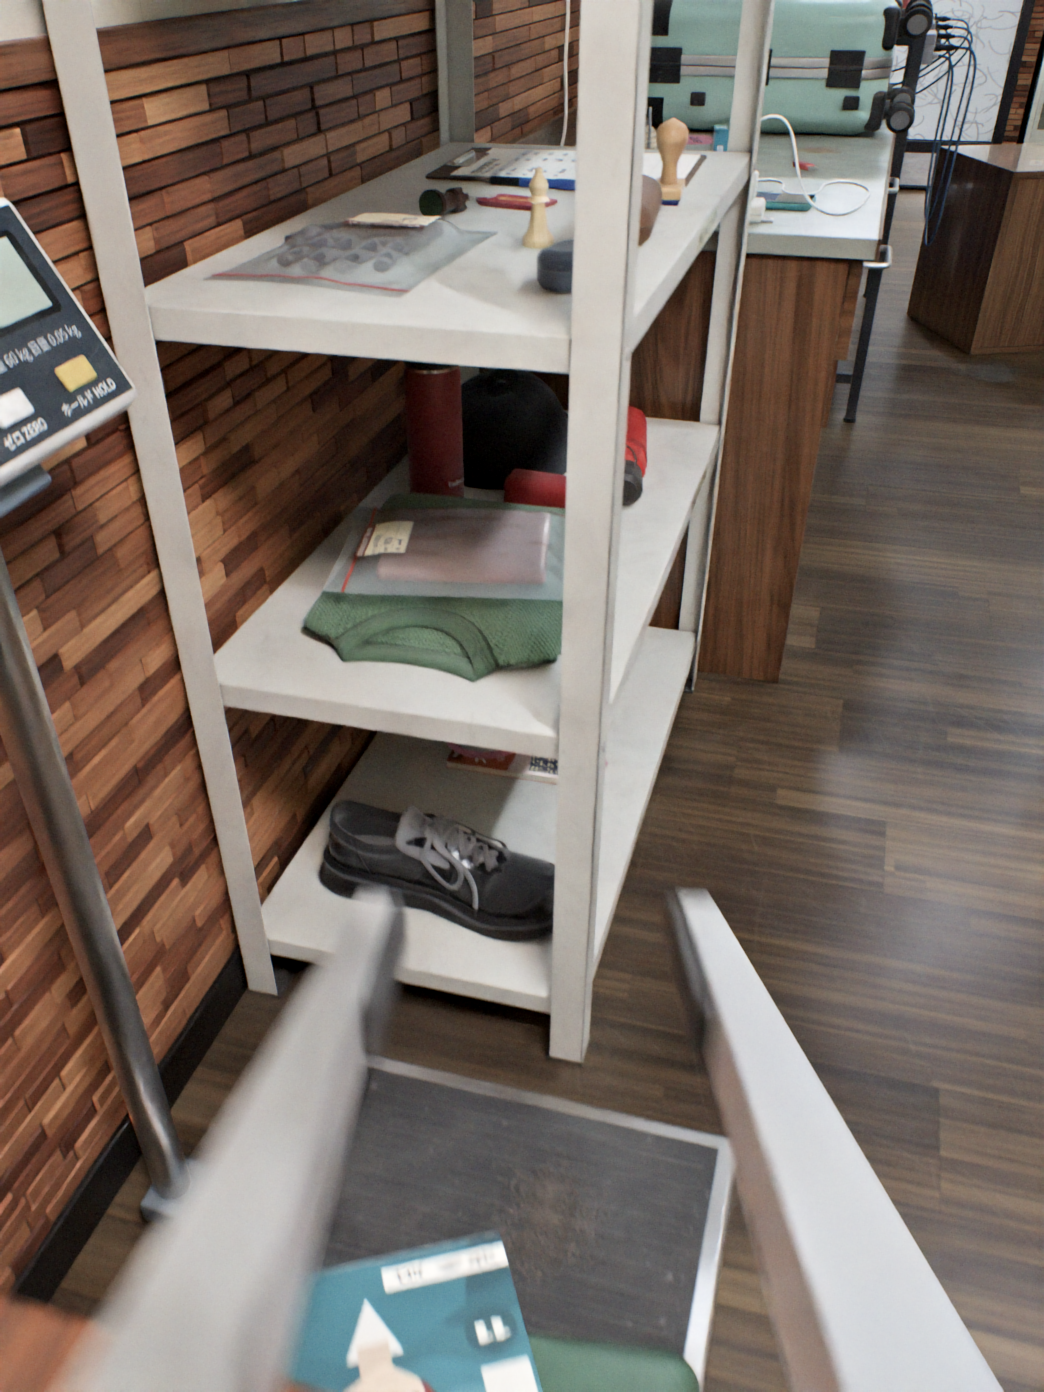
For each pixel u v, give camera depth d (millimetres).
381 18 1274
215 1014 1295
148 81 901
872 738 1775
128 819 1058
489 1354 568
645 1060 1277
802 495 1706
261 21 1033
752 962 1396
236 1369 83
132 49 866
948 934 1432
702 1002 140
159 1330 86
